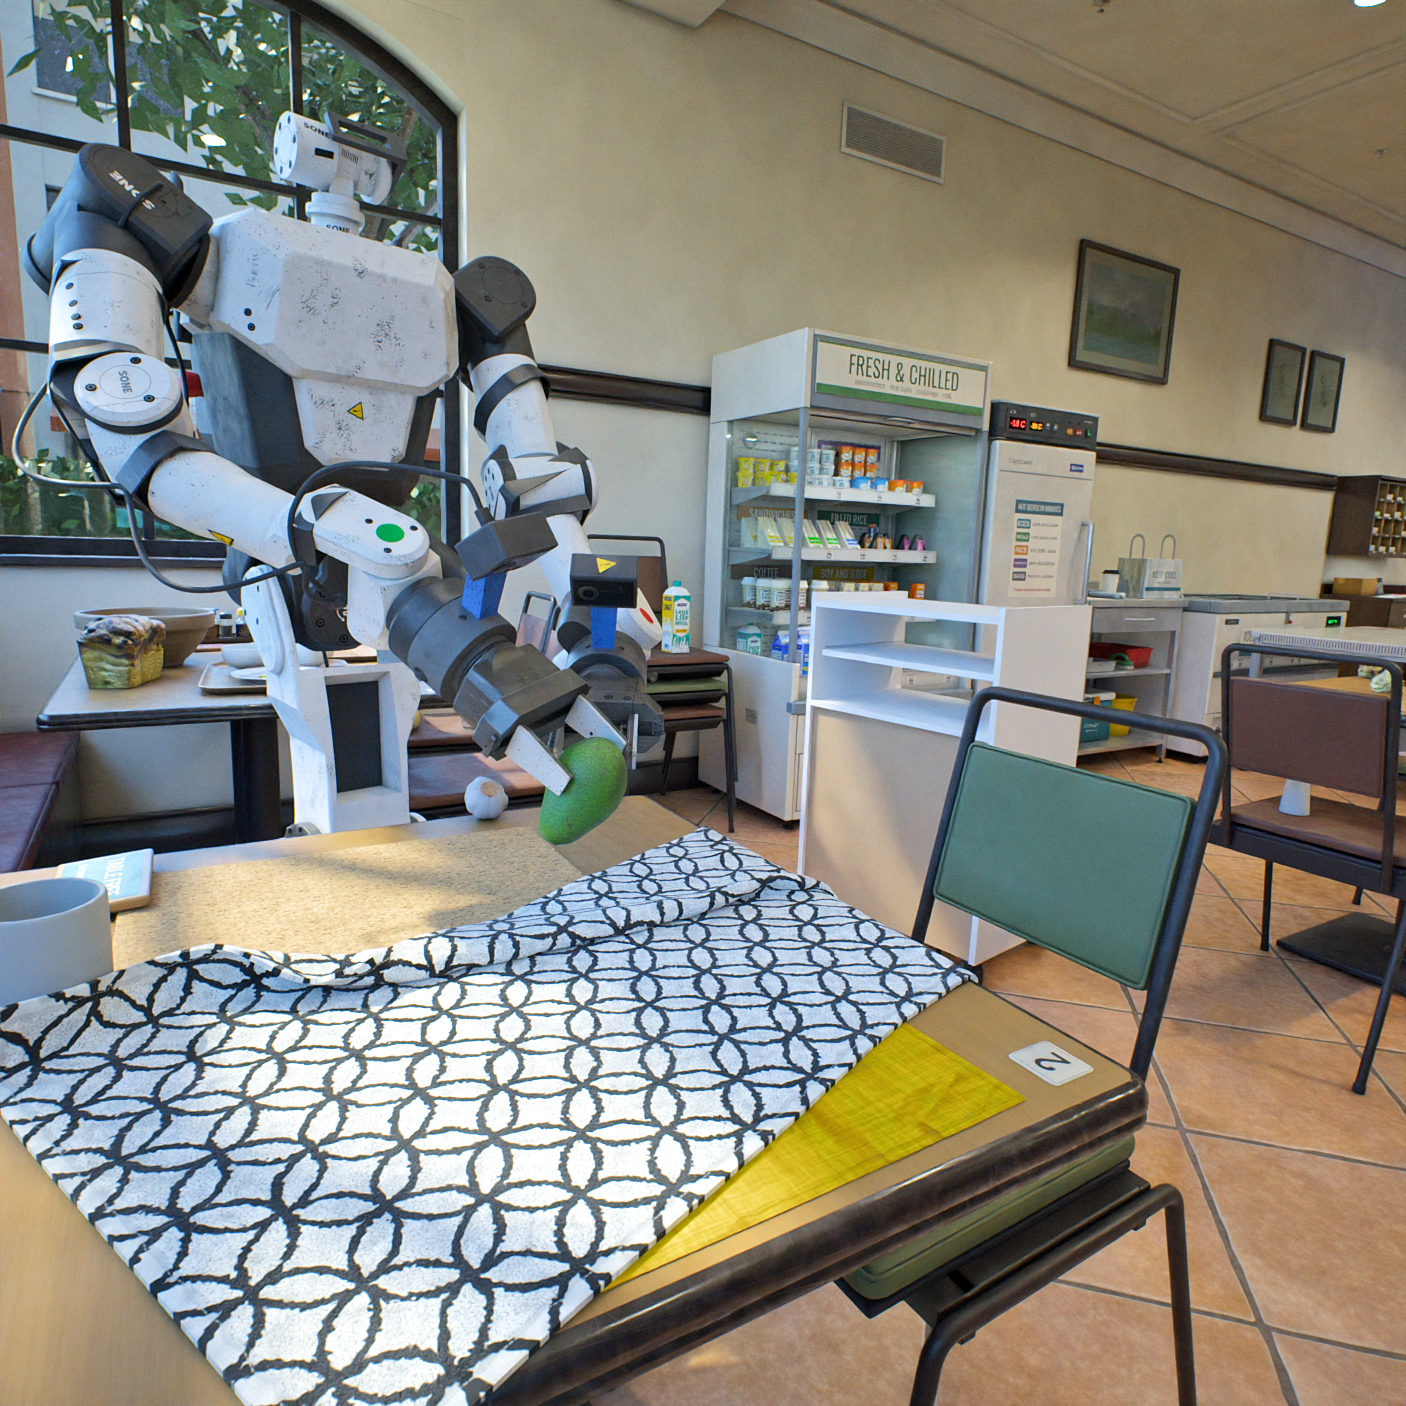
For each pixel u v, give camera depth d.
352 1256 0.415
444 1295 0.396
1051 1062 0.601
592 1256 0.419
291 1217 0.437
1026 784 1.135
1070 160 4.522
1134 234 4.848
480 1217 0.441
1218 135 4.541
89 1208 0.439
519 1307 0.390
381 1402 0.346
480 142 3.089
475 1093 0.538
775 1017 0.638
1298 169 4.932
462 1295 0.396
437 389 1.137
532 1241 0.427
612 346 3.444
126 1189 0.452
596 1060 0.577
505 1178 0.468
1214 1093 1.810
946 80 4.022
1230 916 2.720
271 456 1.013
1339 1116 1.749
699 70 3.451
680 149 3.461
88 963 0.577
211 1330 0.374
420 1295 0.395
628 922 0.759
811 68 3.696
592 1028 0.615
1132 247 4.856
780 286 3.780
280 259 0.936
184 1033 0.593
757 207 3.668
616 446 3.516
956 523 3.795
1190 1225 1.448
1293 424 5.871
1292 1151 1.640
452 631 0.748
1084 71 4.010
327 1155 0.482
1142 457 5.135
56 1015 0.559
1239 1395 1.155
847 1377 1.161
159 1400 0.348
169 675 2.021
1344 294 5.989
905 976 0.708
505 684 0.741
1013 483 3.663
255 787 2.053
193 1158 0.476
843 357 3.166
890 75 3.889
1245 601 4.661
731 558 3.644
